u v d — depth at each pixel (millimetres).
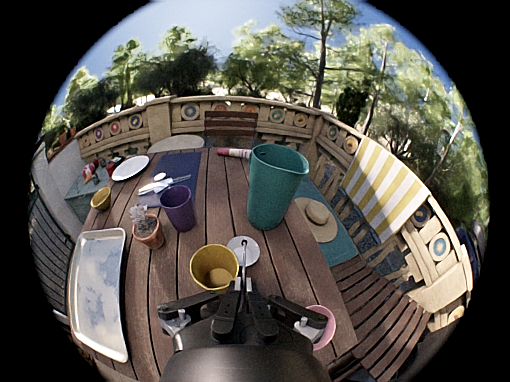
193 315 81
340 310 243
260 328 62
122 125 737
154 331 154
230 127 1109
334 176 1220
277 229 390
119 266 202
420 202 435
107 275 186
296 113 1168
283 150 323
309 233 396
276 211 320
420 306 265
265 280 287
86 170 581
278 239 368
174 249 296
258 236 365
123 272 214
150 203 369
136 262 243
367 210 841
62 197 382
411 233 513
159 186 405
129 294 186
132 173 449
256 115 1013
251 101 969
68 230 457
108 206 320
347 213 1112
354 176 943
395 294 445
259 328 61
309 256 343
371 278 628
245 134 1100
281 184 259
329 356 161
